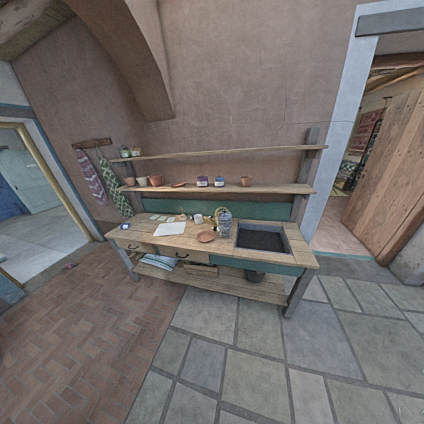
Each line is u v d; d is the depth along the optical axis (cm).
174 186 114.5
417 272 116.8
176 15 76.0
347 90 74.2
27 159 370.6
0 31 76.6
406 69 216.8
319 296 126.9
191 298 135.9
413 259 120.4
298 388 76.4
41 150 162.7
